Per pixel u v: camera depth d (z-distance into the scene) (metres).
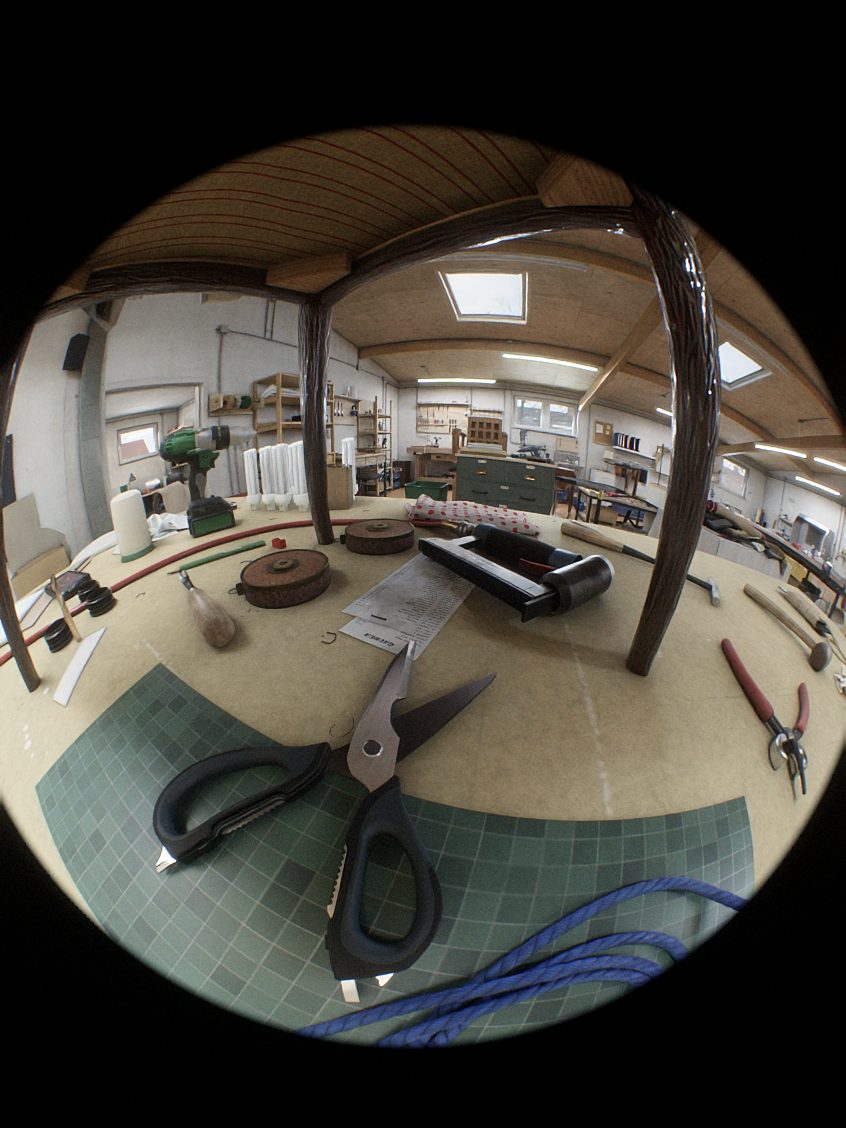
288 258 0.152
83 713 0.106
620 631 0.229
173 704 0.143
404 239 0.141
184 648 0.199
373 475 4.195
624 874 0.055
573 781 0.113
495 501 2.371
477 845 0.089
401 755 0.129
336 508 0.620
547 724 0.150
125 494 0.349
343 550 0.399
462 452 2.319
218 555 0.377
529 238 0.946
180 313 1.055
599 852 0.071
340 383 3.632
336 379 3.511
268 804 0.095
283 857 0.078
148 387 1.218
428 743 0.144
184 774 0.092
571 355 2.846
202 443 0.425
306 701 0.168
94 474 0.991
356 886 0.065
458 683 0.186
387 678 0.174
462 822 0.100
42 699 0.089
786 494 2.097
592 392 3.507
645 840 0.066
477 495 2.398
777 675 0.117
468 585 0.309
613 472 4.847
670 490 0.118
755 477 3.000
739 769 0.070
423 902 0.059
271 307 1.906
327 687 0.180
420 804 0.109
